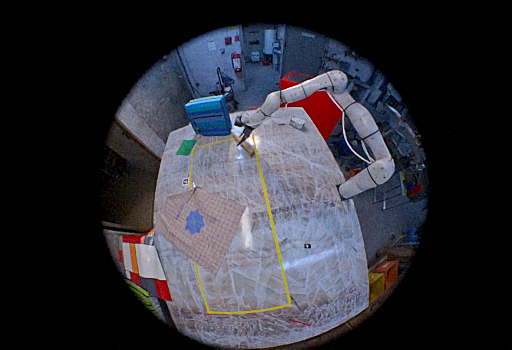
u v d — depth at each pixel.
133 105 0.591
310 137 0.753
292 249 0.509
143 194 1.402
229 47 1.235
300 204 0.587
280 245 0.517
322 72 1.769
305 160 0.681
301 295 0.421
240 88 2.270
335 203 0.587
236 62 1.518
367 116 0.278
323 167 0.666
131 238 0.457
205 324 0.335
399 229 1.177
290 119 0.820
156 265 0.440
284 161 0.676
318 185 0.624
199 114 0.556
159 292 0.383
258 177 0.639
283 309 0.394
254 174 0.645
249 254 0.501
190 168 0.663
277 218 0.562
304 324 0.343
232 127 0.784
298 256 0.496
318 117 1.125
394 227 1.202
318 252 0.499
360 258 0.469
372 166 0.333
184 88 1.659
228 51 1.318
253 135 0.750
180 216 0.554
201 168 0.661
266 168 0.659
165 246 0.490
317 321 0.348
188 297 0.395
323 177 0.642
